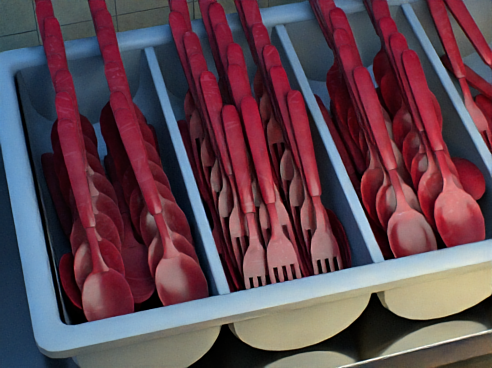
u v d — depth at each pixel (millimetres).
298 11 1084
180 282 920
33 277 884
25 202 933
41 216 956
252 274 947
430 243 951
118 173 986
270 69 1005
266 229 975
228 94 1030
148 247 939
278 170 1008
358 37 1121
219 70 1036
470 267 900
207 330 906
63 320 910
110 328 855
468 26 1084
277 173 1006
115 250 927
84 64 1059
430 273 893
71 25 2954
